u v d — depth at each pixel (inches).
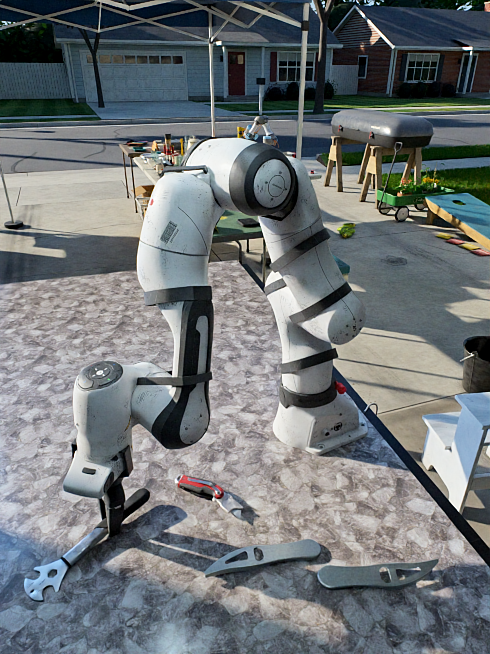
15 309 66.98
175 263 27.93
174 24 202.87
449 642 28.43
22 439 43.69
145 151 228.34
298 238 32.90
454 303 148.08
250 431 44.80
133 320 64.25
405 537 34.77
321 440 42.99
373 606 30.31
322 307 34.67
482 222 200.56
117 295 71.23
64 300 69.62
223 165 27.70
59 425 45.41
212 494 37.34
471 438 72.06
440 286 159.55
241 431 44.79
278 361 55.47
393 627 29.17
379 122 235.71
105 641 28.38
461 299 150.67
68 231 210.59
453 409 102.11
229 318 64.89
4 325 62.84
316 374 39.77
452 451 77.66
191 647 28.11
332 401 42.21
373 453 42.32
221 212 29.94
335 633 28.85
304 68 136.36
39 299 69.88
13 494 38.08
